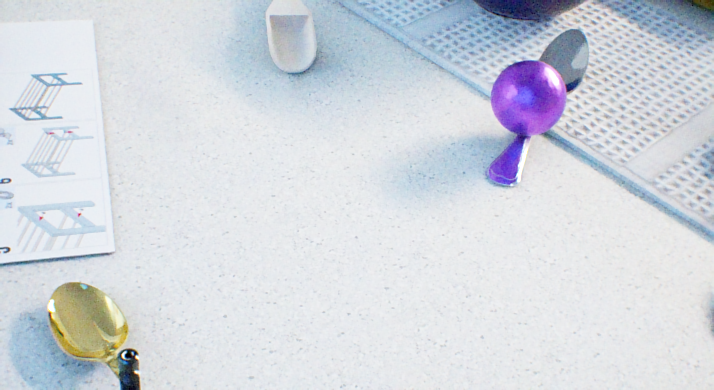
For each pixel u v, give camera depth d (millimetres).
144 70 570
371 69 596
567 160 547
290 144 531
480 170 532
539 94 519
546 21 657
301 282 453
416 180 519
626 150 554
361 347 427
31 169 491
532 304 458
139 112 539
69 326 415
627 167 542
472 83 592
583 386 424
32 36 581
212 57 588
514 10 630
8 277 437
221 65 582
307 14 609
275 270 458
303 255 467
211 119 541
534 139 559
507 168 532
